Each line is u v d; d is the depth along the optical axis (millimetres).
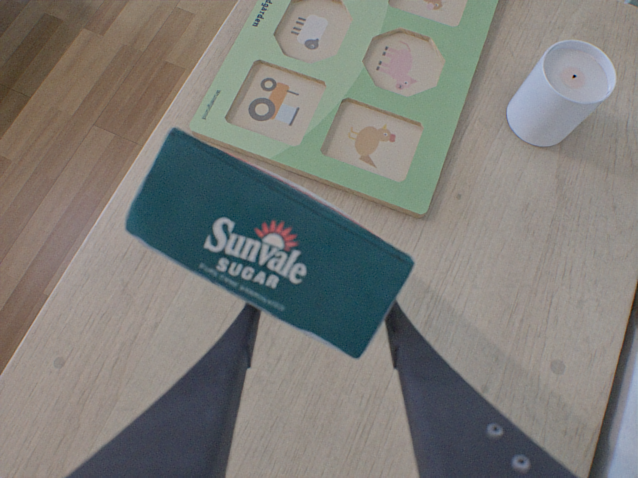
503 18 447
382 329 356
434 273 370
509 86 424
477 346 353
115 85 1181
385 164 393
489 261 374
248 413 336
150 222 143
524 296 365
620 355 378
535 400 342
